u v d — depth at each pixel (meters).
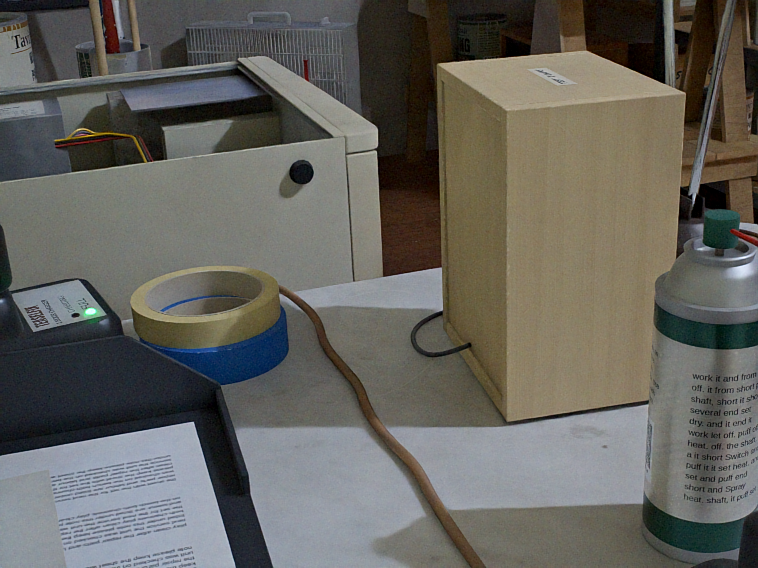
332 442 0.621
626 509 0.546
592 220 0.591
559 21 2.575
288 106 1.059
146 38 3.531
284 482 0.584
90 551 0.519
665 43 0.825
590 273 0.603
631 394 0.638
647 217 0.598
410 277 0.848
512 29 3.299
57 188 0.864
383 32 3.777
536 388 0.622
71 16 3.435
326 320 0.779
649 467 0.508
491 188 0.606
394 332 0.755
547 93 0.589
